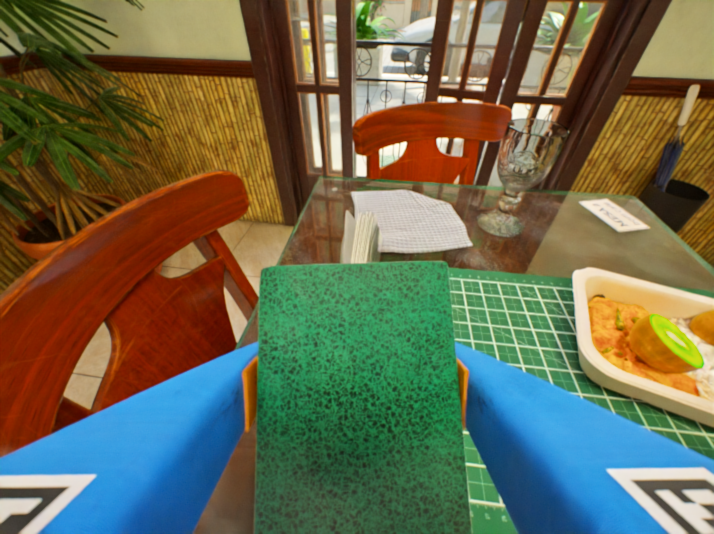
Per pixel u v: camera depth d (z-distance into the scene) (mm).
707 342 308
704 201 1209
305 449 96
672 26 1026
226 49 1264
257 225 1854
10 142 811
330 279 105
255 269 1564
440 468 97
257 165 1611
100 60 1345
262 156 1571
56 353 302
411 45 1627
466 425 100
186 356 496
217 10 1177
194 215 468
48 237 1192
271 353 100
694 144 1251
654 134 1248
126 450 57
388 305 105
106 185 1800
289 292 104
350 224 368
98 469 52
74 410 312
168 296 459
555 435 63
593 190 1443
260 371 99
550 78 1251
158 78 1379
